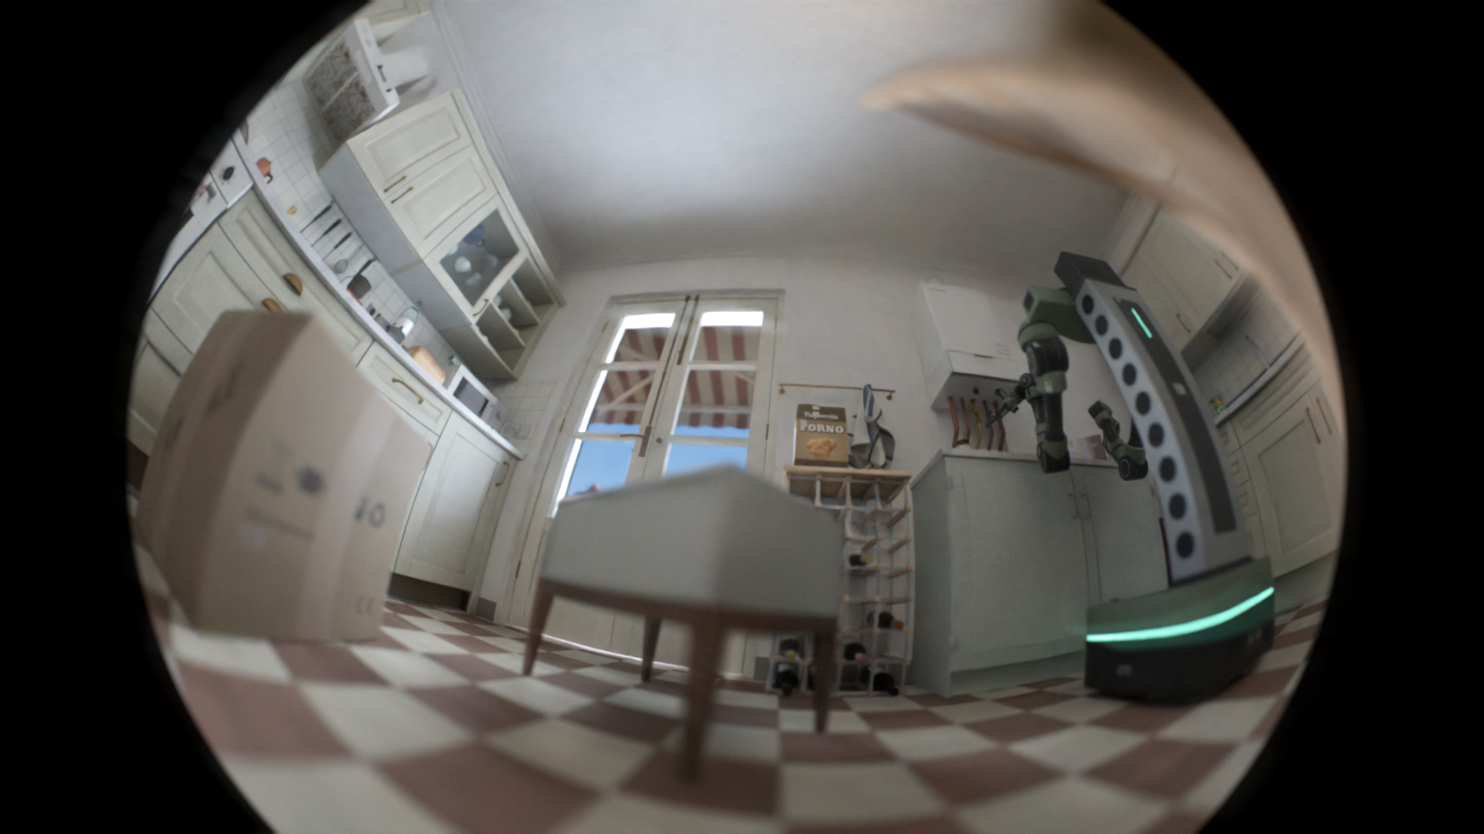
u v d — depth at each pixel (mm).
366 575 468
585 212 2098
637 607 539
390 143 614
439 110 735
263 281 314
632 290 2316
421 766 181
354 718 185
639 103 1333
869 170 1654
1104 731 276
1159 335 506
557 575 745
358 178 592
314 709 143
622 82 1182
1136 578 810
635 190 1946
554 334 2197
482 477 1480
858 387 1668
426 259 1118
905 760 410
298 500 288
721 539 490
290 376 242
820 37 871
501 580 1451
